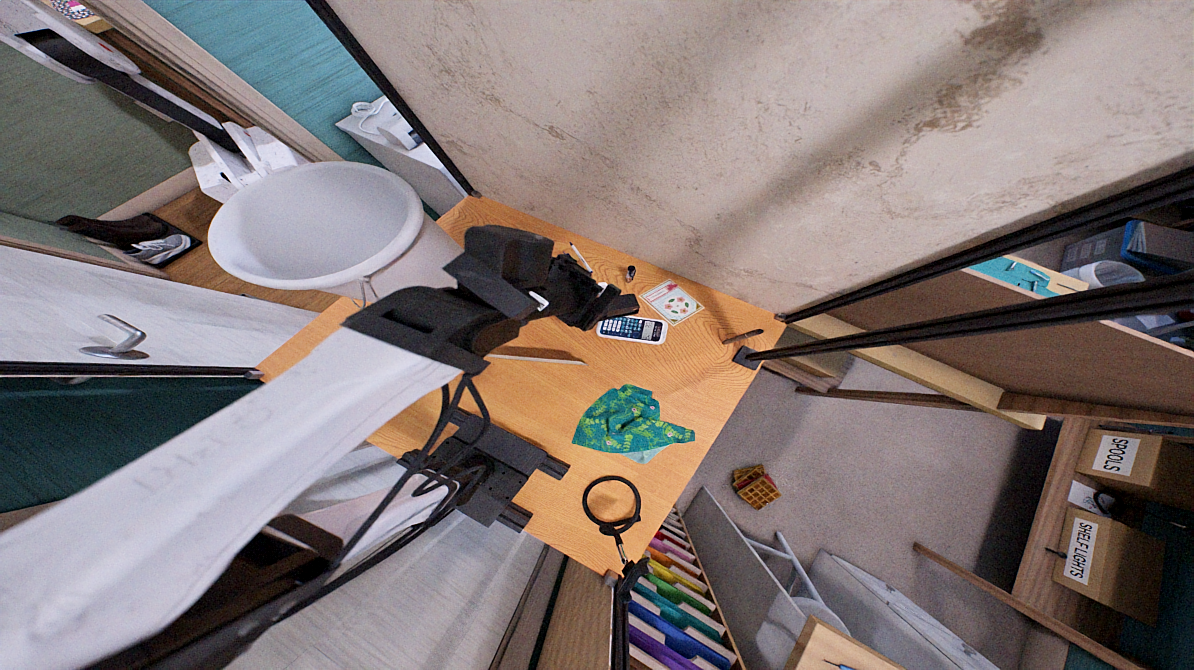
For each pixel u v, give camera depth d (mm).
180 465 103
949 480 1271
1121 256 1415
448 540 802
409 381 154
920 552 1153
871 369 1435
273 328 884
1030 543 1021
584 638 515
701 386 558
